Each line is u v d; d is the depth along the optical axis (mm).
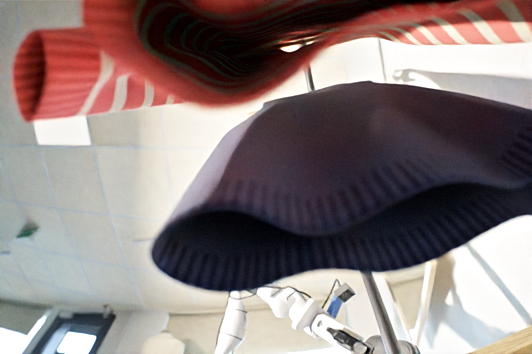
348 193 204
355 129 309
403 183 176
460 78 490
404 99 422
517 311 371
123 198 1944
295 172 267
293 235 239
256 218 296
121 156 1804
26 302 2789
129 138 1748
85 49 179
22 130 1747
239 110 1654
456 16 257
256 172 233
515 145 187
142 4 193
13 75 152
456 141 254
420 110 359
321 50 125
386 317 393
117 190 1918
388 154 222
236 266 229
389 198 171
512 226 396
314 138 346
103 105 253
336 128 341
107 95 251
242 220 298
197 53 370
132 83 298
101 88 225
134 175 1859
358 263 198
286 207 199
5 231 2231
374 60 1003
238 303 909
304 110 503
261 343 1910
